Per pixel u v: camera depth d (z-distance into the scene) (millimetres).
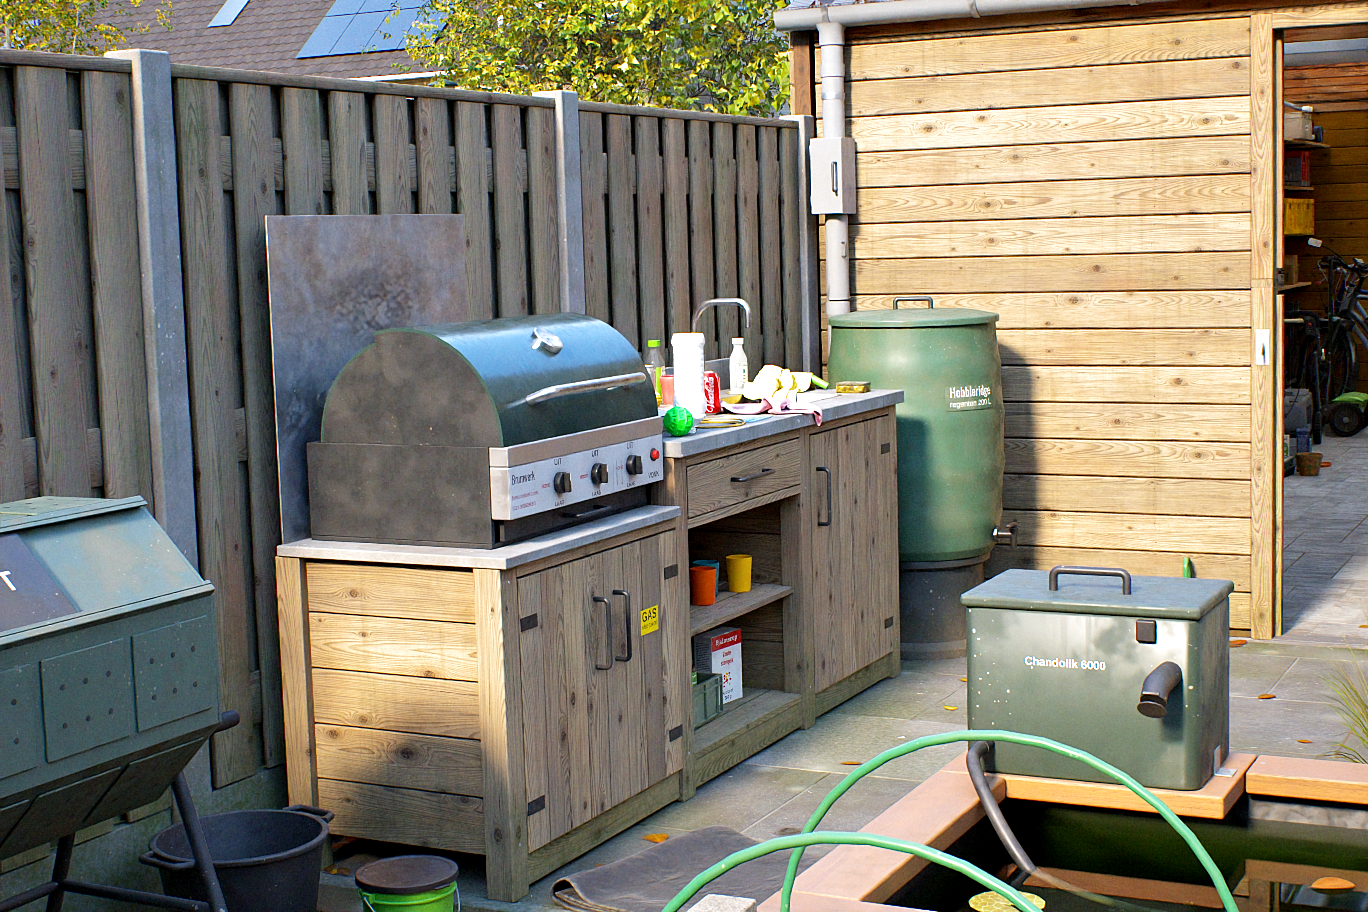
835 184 7078
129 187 4106
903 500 6501
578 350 4684
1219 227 6633
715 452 5124
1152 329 6783
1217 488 6734
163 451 4181
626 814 4760
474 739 4324
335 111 4726
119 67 4062
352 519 4467
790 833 4728
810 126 7206
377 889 3879
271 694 4562
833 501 5837
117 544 3263
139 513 3361
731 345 6713
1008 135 6926
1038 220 6913
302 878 3957
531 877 4371
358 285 4706
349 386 4450
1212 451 6727
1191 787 3047
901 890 2879
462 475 4319
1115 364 6847
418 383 4345
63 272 3944
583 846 4576
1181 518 6801
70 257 3960
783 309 7125
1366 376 14215
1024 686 3147
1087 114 6792
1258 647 6610
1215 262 6652
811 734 5650
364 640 4416
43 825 3117
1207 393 6713
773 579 5721
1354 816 3122
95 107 4012
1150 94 6687
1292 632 6827
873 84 7131
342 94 4749
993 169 6964
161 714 3215
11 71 3849
